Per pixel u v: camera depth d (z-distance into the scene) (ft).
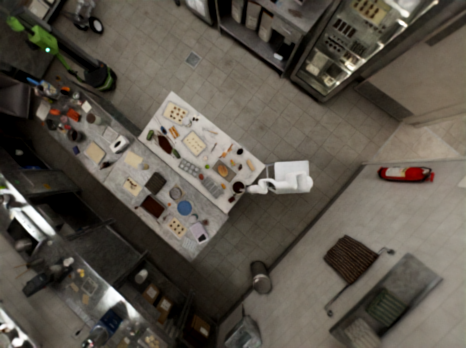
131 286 8.629
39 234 6.292
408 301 3.089
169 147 5.627
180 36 8.435
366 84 6.902
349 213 6.224
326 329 4.095
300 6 4.962
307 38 7.084
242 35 7.420
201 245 5.613
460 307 2.503
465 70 4.373
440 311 2.674
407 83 5.767
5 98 8.024
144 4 8.618
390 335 3.019
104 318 5.683
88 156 6.013
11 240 6.534
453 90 4.968
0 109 7.576
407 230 4.072
